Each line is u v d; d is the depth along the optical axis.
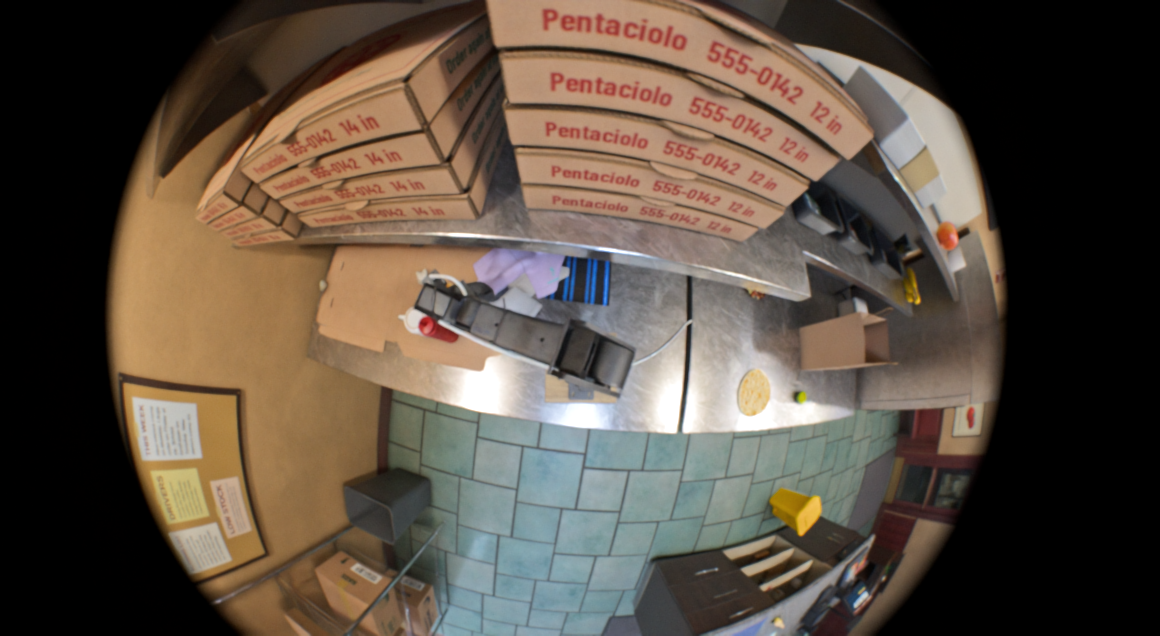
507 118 0.178
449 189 0.249
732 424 0.709
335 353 0.769
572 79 0.134
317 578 0.462
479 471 1.494
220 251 0.325
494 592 1.241
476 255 0.837
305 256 0.774
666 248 0.300
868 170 0.167
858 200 0.391
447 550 1.333
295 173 0.181
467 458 1.514
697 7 0.059
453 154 0.220
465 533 1.378
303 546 0.502
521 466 1.507
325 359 0.764
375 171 0.209
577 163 0.222
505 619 1.148
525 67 0.125
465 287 0.583
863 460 1.280
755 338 0.770
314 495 0.730
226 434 0.316
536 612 1.183
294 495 0.595
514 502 1.449
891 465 1.122
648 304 0.799
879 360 0.464
